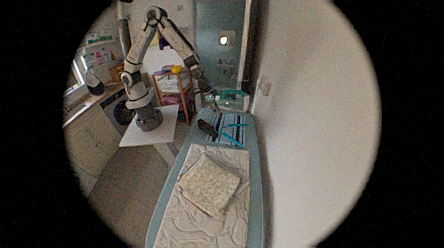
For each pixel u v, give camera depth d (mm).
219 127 551
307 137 202
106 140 946
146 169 1052
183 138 1533
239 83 814
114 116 1073
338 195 78
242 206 258
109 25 785
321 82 162
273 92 465
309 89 207
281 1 277
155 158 1203
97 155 773
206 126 476
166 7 869
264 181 401
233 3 1462
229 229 201
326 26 111
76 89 610
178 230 184
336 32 93
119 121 1154
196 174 316
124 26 240
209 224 211
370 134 55
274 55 451
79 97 688
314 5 118
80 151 533
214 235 185
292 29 252
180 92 1337
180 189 287
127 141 399
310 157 177
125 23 236
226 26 1844
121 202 639
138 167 1047
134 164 1066
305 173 178
